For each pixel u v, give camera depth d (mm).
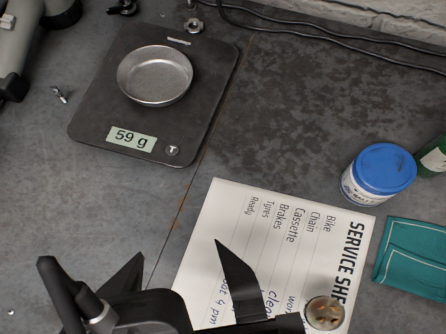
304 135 539
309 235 500
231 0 599
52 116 544
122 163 525
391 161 450
